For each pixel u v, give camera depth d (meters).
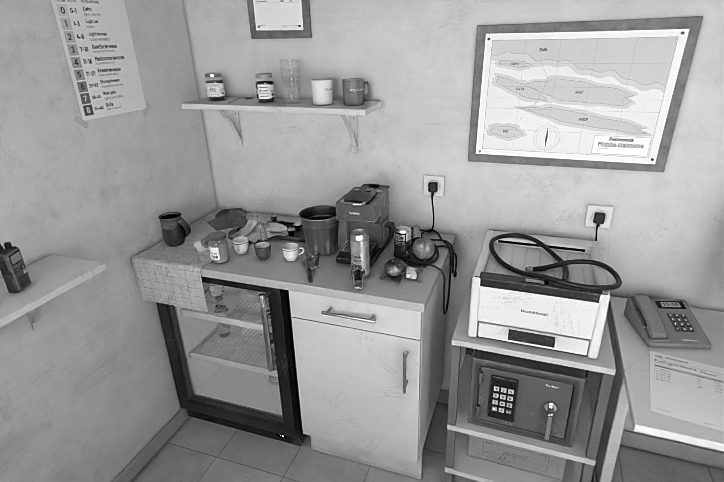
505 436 1.773
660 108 1.623
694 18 1.504
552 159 1.798
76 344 1.751
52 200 1.600
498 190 1.919
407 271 1.707
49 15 1.526
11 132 1.457
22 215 1.514
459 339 1.670
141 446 2.126
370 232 1.864
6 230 1.475
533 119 1.765
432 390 2.070
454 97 1.835
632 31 1.566
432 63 1.814
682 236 1.764
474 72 1.769
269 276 1.758
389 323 1.696
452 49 1.771
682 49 1.543
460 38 1.748
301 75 2.005
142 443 2.129
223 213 2.324
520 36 1.675
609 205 1.804
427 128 1.916
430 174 1.987
